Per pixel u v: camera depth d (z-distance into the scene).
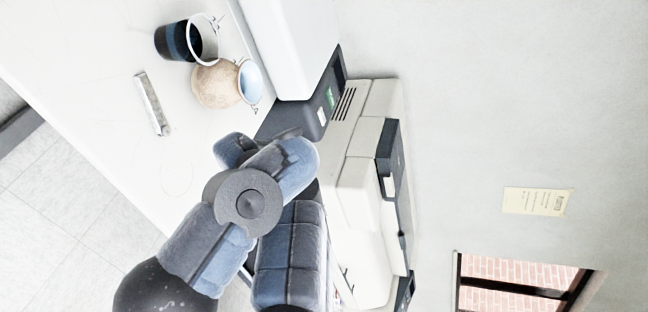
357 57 1.446
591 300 2.337
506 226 2.000
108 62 0.398
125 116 0.422
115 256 1.439
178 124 0.500
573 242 1.945
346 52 1.442
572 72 1.251
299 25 0.644
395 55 1.392
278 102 0.745
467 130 1.571
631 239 1.803
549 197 1.735
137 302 0.075
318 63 0.732
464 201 1.937
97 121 0.390
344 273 1.495
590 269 2.296
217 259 0.082
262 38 0.625
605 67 1.208
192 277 0.080
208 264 0.081
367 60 1.444
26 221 1.138
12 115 1.088
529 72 1.294
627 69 1.194
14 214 1.106
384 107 1.310
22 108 1.111
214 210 0.083
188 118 0.518
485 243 2.179
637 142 1.387
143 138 0.447
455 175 1.805
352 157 1.177
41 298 1.191
